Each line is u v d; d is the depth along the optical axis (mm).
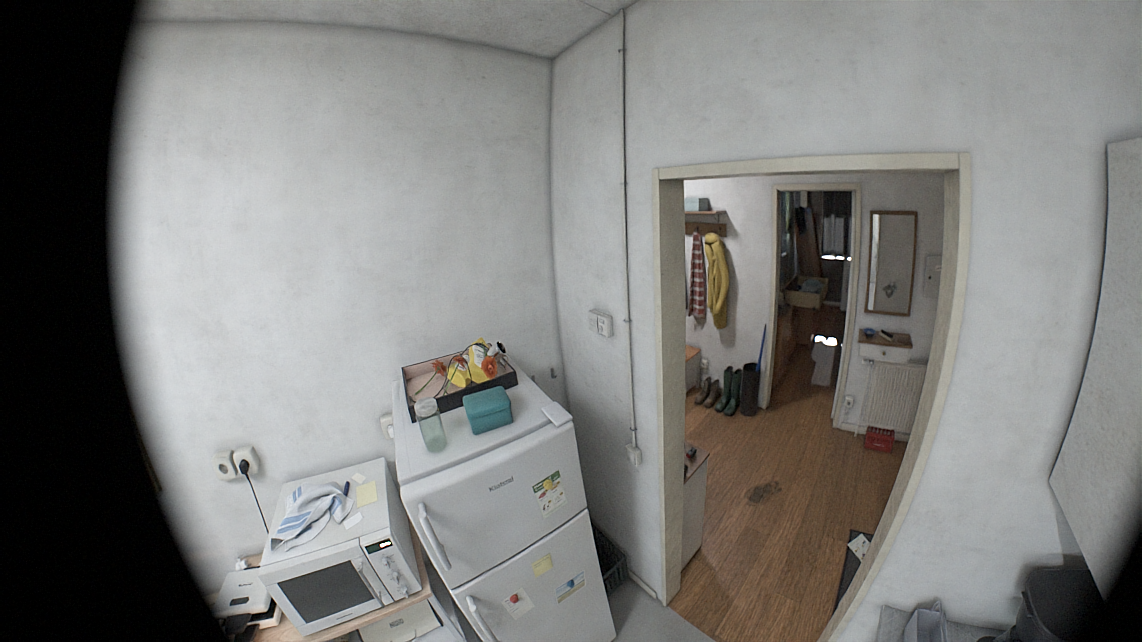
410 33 829
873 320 2134
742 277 3058
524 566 583
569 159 1295
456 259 1055
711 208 3280
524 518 615
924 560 347
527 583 577
